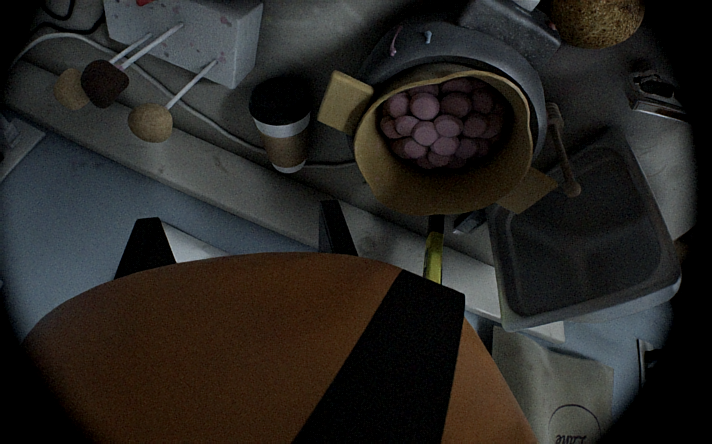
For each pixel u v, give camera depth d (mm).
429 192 292
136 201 392
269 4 282
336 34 289
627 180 303
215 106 399
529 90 197
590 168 306
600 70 243
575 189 214
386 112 272
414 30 214
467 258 493
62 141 398
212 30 262
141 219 60
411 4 252
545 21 192
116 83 199
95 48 373
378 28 275
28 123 392
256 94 316
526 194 246
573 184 216
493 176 261
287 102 308
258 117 307
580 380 409
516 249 365
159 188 412
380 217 484
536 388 374
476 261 496
